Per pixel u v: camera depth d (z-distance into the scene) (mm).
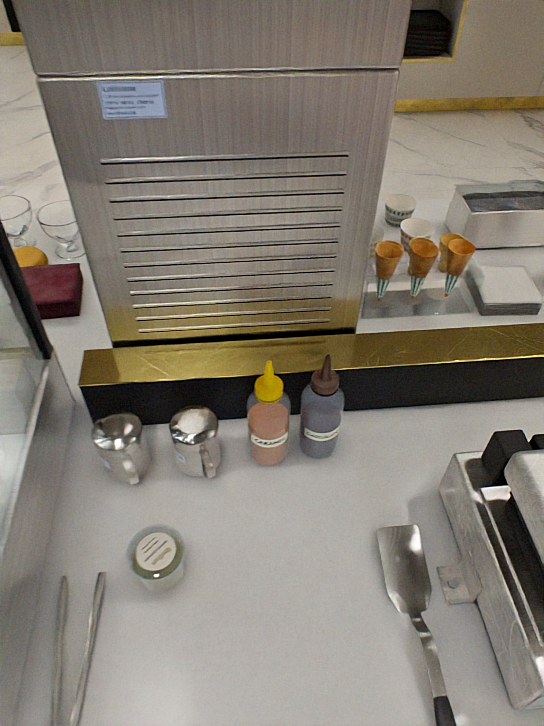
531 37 3603
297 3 556
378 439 894
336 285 831
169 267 777
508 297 1090
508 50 3648
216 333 880
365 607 714
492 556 656
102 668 661
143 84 597
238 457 867
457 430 909
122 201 695
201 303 827
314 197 719
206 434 785
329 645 682
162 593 722
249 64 593
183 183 686
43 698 639
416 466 860
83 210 700
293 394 885
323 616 705
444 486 793
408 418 924
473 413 934
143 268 774
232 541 773
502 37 3586
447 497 784
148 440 887
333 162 685
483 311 1093
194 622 698
